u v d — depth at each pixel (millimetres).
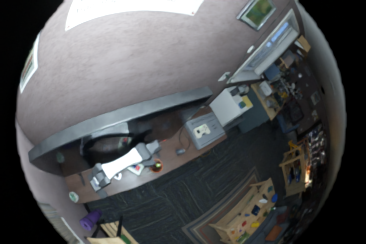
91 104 513
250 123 1929
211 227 1274
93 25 200
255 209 1114
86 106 499
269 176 2075
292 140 3302
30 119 162
